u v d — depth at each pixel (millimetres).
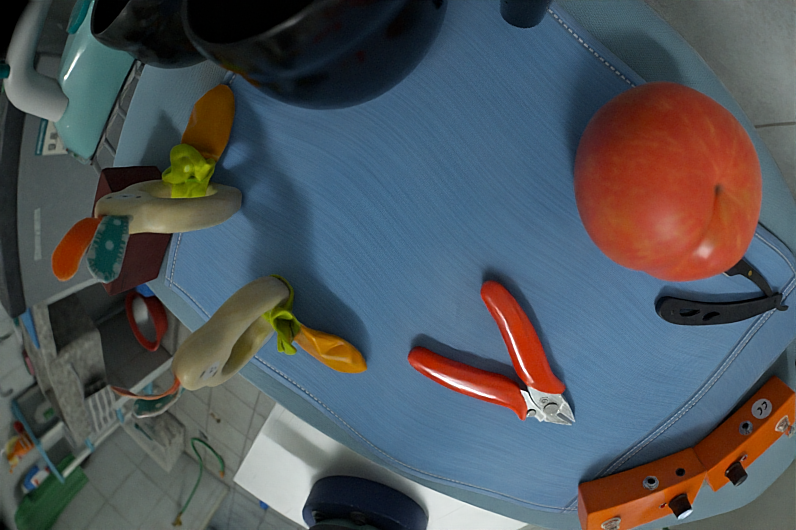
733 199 78
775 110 120
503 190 150
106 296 850
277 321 142
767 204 148
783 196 146
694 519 275
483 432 199
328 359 159
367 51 78
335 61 75
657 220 84
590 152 97
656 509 192
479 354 179
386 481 329
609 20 119
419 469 212
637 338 177
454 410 193
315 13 51
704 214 79
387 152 143
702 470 182
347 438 207
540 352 167
